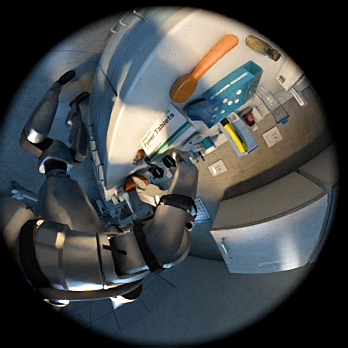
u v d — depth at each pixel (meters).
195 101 0.127
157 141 0.150
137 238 0.071
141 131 0.149
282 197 0.184
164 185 0.983
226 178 0.538
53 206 0.097
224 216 0.419
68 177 0.196
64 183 0.156
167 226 0.076
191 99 0.119
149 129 0.153
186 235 0.074
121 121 0.102
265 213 0.217
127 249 0.061
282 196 0.187
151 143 0.160
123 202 1.143
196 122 0.215
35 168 0.371
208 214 0.714
